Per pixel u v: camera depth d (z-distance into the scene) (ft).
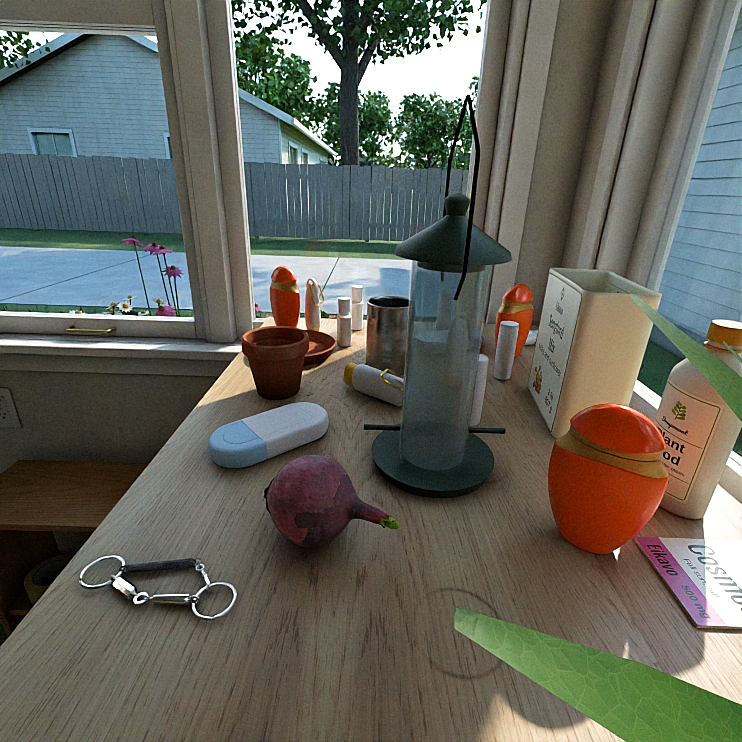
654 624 0.985
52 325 3.454
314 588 1.043
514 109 2.768
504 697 0.833
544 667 0.254
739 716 0.273
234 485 1.386
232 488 1.372
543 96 2.706
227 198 3.132
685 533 1.254
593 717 0.236
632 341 1.525
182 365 3.428
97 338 3.441
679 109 2.198
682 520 1.304
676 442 1.278
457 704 0.819
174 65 2.717
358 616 0.979
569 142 2.841
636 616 1.002
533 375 2.044
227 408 1.852
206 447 1.577
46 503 3.245
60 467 3.648
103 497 3.325
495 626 0.266
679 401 1.260
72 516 3.130
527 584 1.074
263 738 0.759
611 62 2.551
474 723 0.791
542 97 2.708
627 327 1.511
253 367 1.880
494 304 3.228
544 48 2.608
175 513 1.261
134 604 0.974
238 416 1.792
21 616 3.646
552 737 0.775
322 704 0.811
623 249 2.566
